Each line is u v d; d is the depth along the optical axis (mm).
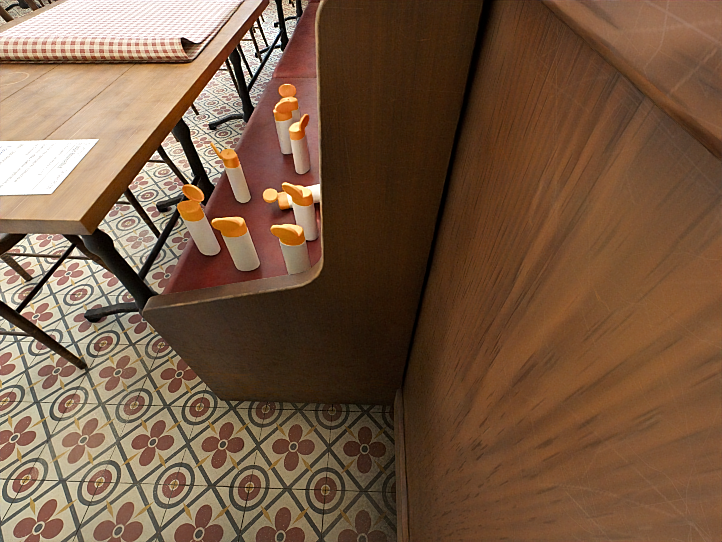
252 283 617
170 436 976
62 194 484
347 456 942
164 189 1711
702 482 96
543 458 183
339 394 968
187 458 940
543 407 184
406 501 759
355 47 304
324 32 296
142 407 1028
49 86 717
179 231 1516
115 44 785
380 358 783
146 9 1072
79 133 593
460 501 340
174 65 790
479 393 290
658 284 112
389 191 423
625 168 128
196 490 892
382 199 433
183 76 749
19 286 1321
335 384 911
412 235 480
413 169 398
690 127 77
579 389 153
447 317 414
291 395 985
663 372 110
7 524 847
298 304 622
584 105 154
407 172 402
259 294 602
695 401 99
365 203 439
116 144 570
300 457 941
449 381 397
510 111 237
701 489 96
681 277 104
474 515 296
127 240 1481
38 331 979
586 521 146
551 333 177
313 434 978
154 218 1572
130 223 1550
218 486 897
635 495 120
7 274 1360
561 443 166
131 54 784
